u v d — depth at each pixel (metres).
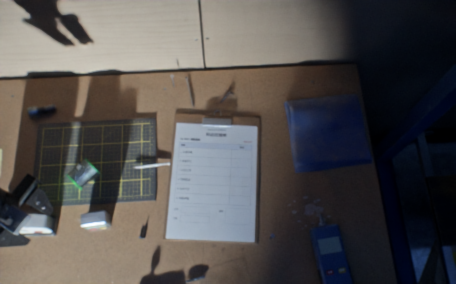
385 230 1.083
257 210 1.092
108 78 1.217
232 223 1.079
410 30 1.129
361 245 1.069
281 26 1.076
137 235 1.070
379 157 1.551
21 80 1.210
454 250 1.458
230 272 1.043
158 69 1.232
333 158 1.141
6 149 1.141
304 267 1.049
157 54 1.159
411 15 1.068
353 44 1.174
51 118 1.173
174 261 1.050
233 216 1.085
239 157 1.139
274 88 1.214
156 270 1.042
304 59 1.231
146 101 1.194
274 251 1.061
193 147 1.146
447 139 1.967
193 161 1.133
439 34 1.155
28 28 1.022
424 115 1.204
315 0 0.991
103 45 1.105
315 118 1.161
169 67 1.226
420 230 1.482
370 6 1.024
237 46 1.147
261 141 1.159
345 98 1.186
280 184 1.119
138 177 1.117
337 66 1.240
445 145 1.590
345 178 1.127
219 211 1.089
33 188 0.846
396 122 1.731
